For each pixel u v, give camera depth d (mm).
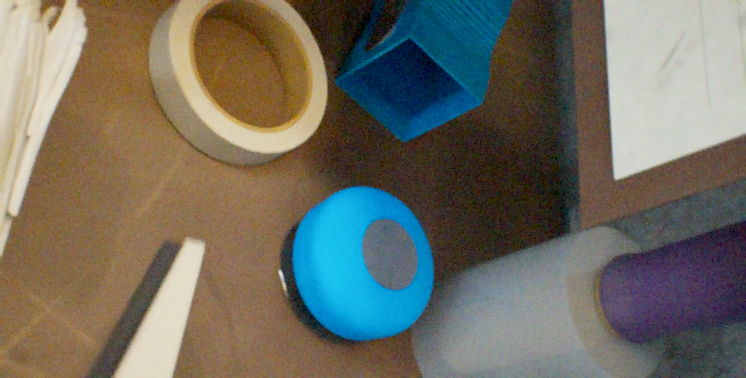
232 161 575
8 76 437
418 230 588
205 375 534
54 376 483
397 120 672
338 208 559
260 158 577
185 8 557
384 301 555
